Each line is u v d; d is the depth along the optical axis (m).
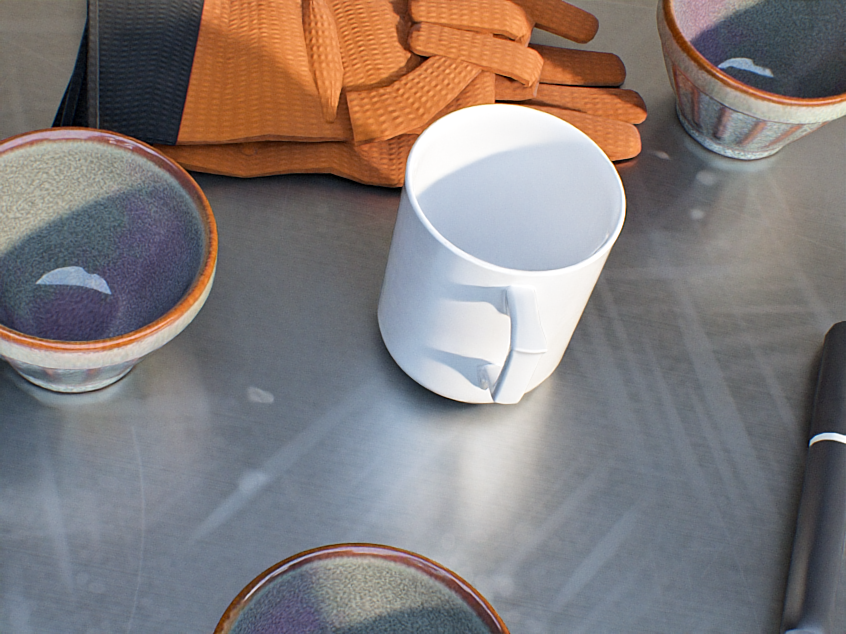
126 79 0.670
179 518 0.586
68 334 0.613
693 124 0.725
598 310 0.671
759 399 0.659
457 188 0.630
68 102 0.669
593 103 0.728
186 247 0.599
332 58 0.696
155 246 0.612
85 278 0.626
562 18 0.740
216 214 0.666
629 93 0.737
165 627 0.562
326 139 0.678
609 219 0.591
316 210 0.676
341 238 0.670
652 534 0.615
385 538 0.595
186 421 0.609
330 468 0.608
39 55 0.698
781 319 0.684
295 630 0.531
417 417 0.627
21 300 0.614
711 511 0.625
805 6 0.736
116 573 0.570
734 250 0.701
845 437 0.633
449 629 0.530
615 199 0.588
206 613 0.567
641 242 0.695
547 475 0.622
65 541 0.574
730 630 0.597
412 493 0.608
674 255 0.694
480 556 0.598
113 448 0.598
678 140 0.732
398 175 0.686
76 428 0.600
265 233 0.665
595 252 0.570
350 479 0.607
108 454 0.596
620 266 0.686
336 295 0.653
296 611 0.528
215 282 0.647
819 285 0.698
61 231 0.619
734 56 0.750
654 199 0.710
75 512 0.581
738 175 0.726
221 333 0.634
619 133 0.706
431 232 0.563
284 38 0.697
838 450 0.629
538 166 0.620
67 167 0.608
